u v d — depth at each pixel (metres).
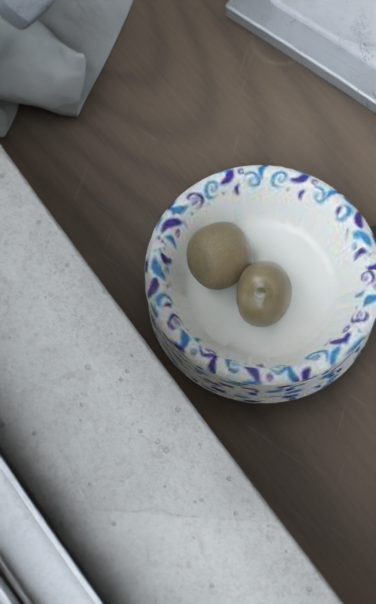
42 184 0.902
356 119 0.922
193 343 0.764
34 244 0.598
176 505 0.547
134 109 0.927
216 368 0.758
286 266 0.822
